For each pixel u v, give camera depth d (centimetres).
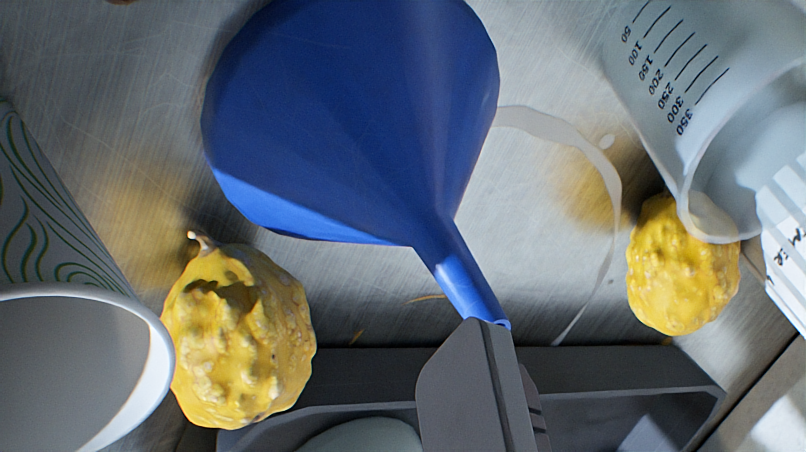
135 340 35.0
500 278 57.4
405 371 55.6
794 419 81.7
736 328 75.7
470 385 18.1
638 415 77.6
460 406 18.2
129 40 37.2
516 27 44.8
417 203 39.8
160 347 33.6
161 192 42.5
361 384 53.1
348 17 38.6
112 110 38.9
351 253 50.2
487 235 54.0
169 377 34.0
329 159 39.5
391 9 39.2
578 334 65.7
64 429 35.2
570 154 52.5
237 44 38.7
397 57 39.3
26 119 37.7
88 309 36.5
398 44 39.3
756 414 84.3
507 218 53.8
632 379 65.9
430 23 40.2
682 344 73.5
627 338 69.1
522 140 50.0
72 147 39.3
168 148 41.1
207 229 45.0
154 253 44.6
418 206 39.8
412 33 39.7
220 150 40.8
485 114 43.8
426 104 39.9
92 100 38.2
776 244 56.1
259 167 40.7
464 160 41.7
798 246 55.1
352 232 41.8
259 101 39.1
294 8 38.2
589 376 63.8
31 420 35.1
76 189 40.6
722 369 79.7
